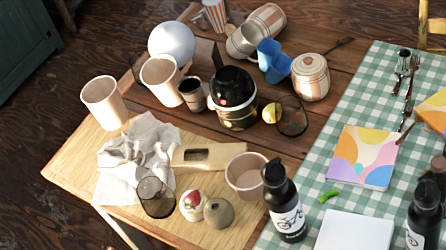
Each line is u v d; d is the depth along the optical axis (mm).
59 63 2880
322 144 1364
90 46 2965
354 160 1297
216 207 1184
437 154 1313
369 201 1231
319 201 1240
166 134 1417
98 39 3006
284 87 1524
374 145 1324
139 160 1337
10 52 2588
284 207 1037
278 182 989
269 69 1465
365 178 1256
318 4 3046
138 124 1453
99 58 2874
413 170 1284
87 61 2866
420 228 975
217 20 1679
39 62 2810
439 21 1549
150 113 1479
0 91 2571
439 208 981
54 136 2461
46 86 2743
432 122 1368
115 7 3236
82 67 2831
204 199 1221
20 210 2140
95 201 1273
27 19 2650
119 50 2907
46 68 2860
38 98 2677
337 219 1173
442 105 1403
